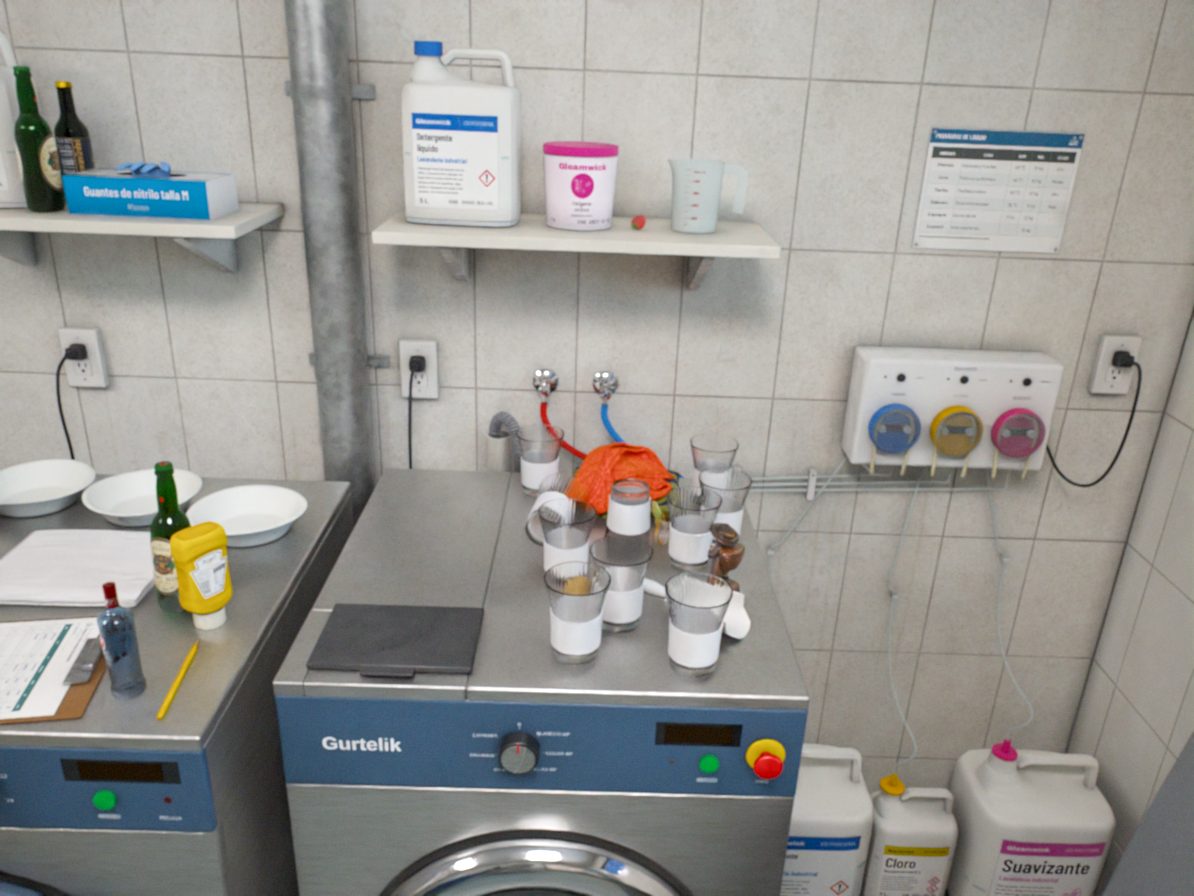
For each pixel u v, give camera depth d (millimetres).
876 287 1798
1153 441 1923
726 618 1370
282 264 1777
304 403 1886
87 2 1603
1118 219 1749
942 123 1682
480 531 1608
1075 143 1693
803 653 2123
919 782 2269
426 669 1230
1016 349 1846
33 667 1206
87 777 1122
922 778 2264
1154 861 1594
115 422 1902
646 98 1665
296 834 1308
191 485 1668
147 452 1928
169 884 1196
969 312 1818
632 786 1271
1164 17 1616
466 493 1746
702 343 1840
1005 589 2059
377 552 1527
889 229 1755
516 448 1829
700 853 1323
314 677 1216
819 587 2056
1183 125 1685
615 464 1716
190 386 1872
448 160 1526
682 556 1489
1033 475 1953
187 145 1694
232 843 1220
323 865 1330
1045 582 2053
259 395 1880
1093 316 1821
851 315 1819
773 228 1754
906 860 2017
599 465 1706
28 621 1304
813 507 1980
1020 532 2005
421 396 1860
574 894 1299
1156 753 1887
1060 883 1967
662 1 1605
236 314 1815
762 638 1338
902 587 2057
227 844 1203
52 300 1803
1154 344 1843
